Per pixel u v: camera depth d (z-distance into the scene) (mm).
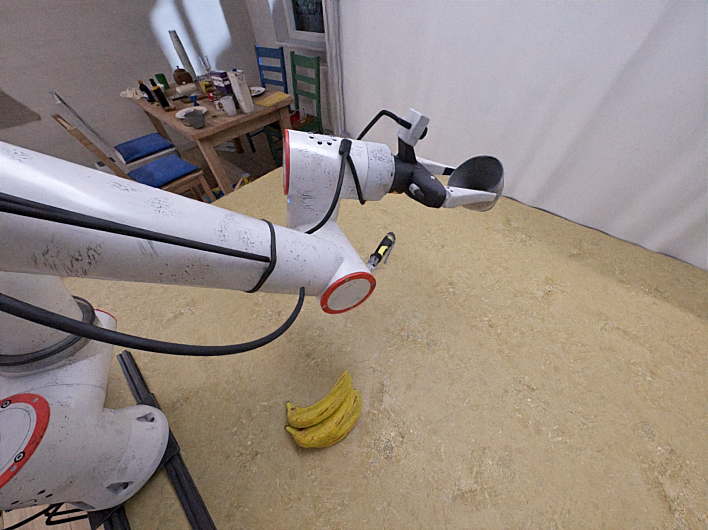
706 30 471
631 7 509
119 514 401
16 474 267
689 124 543
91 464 339
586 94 621
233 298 676
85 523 962
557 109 675
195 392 528
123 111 2452
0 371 321
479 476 421
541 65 643
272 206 933
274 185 1024
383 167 317
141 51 2336
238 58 2925
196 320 639
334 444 459
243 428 482
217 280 209
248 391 524
